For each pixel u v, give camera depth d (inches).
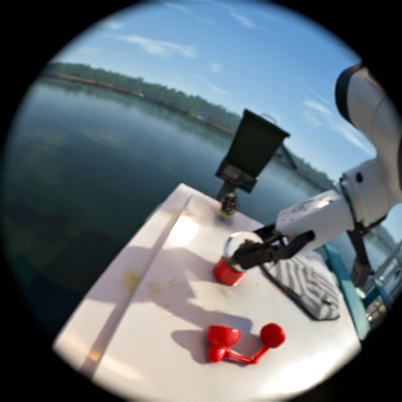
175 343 6.80
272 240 9.36
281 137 42.87
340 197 7.84
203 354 6.76
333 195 8.50
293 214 9.45
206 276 11.84
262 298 12.02
